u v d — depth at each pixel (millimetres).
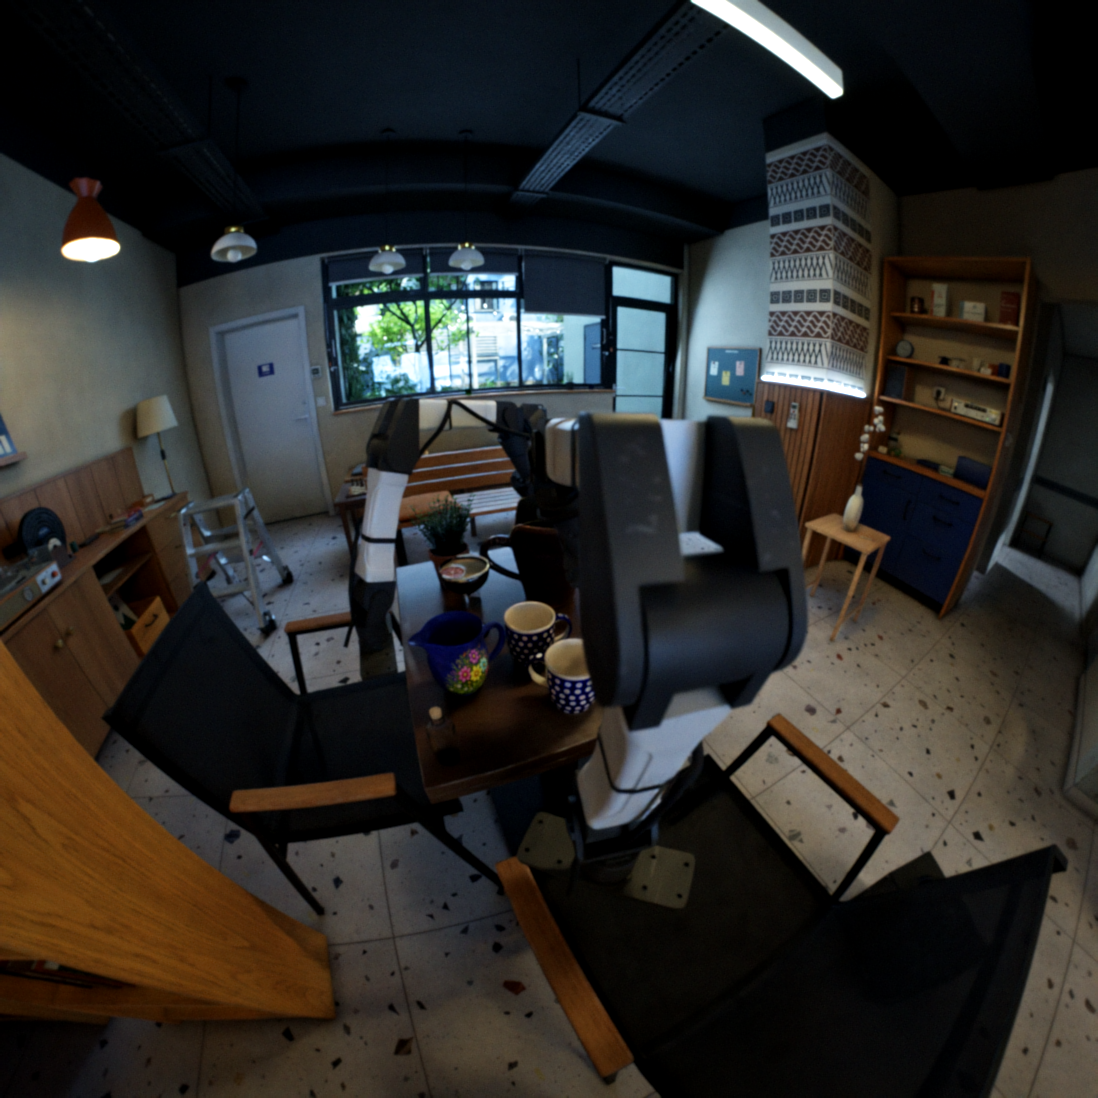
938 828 770
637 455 141
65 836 180
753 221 2670
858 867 442
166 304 1925
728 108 1326
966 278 1246
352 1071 368
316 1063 362
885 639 1728
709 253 3347
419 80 1143
